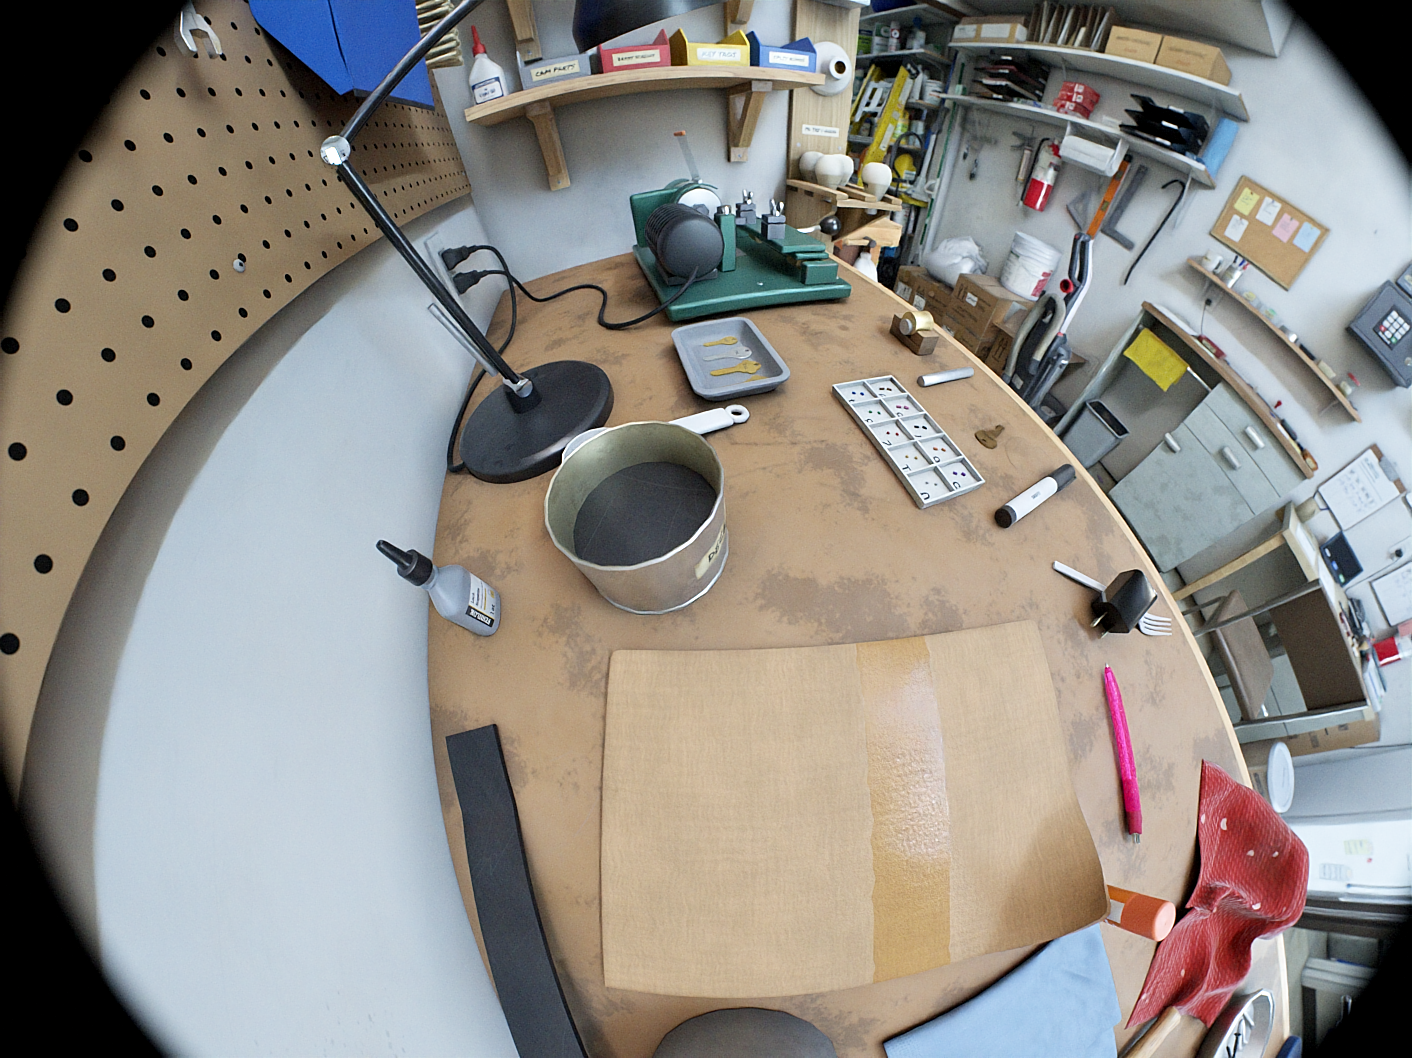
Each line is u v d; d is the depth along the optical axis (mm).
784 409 313
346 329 158
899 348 375
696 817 159
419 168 201
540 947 105
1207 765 126
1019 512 238
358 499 170
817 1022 95
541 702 193
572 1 168
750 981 110
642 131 413
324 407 142
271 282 75
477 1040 60
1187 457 849
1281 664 447
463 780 160
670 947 120
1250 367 541
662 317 414
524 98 235
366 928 62
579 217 520
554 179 427
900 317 367
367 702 136
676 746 179
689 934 125
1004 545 241
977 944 106
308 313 119
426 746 169
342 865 72
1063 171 896
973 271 1574
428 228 267
